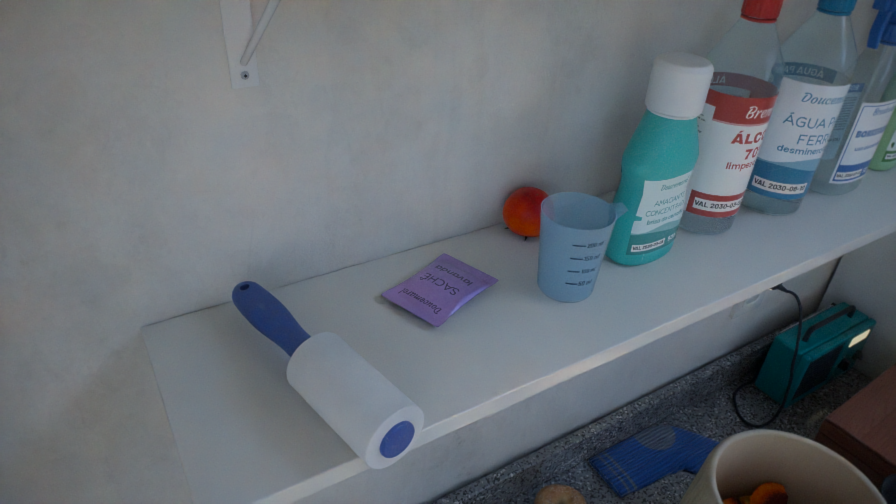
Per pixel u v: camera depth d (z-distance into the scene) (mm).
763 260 691
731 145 662
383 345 553
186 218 530
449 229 695
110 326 544
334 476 451
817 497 878
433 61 577
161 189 507
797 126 706
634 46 700
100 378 564
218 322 568
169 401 489
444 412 493
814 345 1180
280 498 432
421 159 627
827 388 1276
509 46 613
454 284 607
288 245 597
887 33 728
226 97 497
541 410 999
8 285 482
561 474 1080
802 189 751
